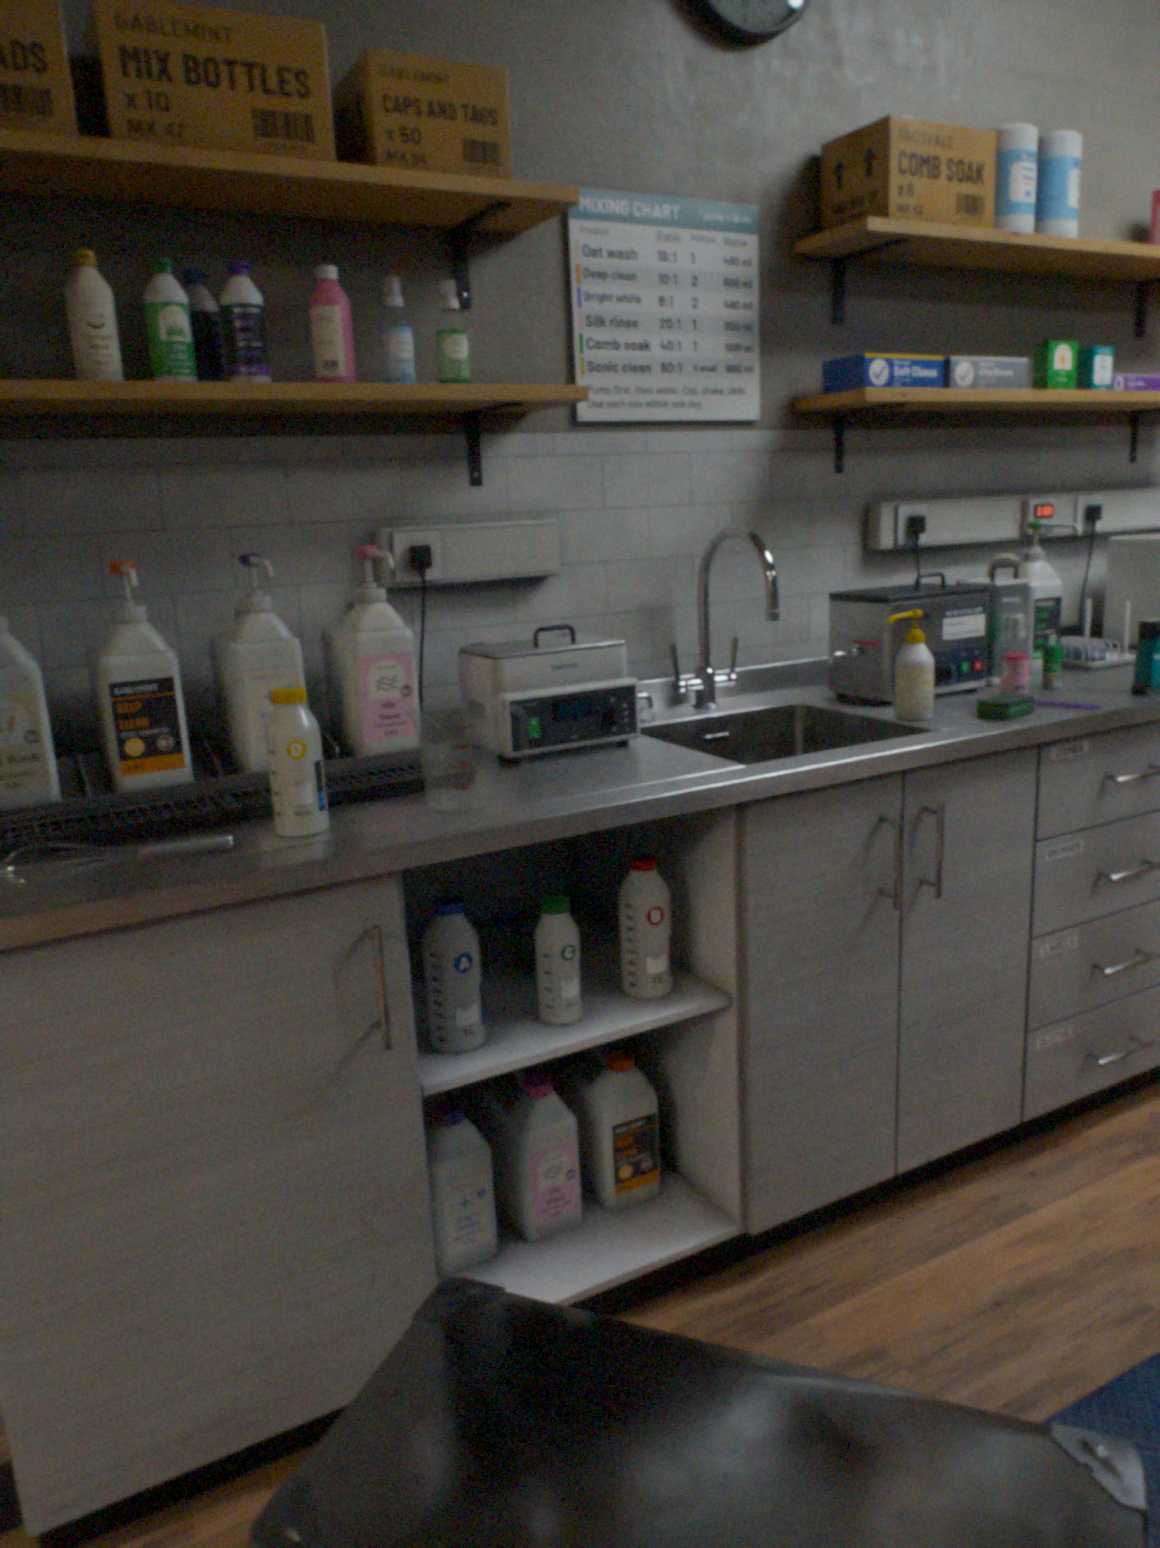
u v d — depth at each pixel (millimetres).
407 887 2073
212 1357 1453
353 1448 1187
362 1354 1560
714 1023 1865
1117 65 2582
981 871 1993
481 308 1967
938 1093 2046
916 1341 1773
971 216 2194
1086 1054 2240
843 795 1803
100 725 1659
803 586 2409
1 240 1611
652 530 2205
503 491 2041
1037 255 2361
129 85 1477
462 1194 1785
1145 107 2648
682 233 2115
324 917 1418
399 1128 1524
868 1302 1864
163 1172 1378
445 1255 1788
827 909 1831
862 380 2179
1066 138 2334
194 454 1780
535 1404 1234
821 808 1785
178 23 1490
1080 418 2731
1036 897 2079
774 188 2206
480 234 1943
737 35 2079
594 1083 1949
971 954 2020
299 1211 1475
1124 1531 1053
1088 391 2415
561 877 2229
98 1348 1378
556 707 1840
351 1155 1497
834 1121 1928
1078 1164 2214
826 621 2457
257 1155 1433
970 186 2179
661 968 1801
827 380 2260
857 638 2214
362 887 1435
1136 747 2140
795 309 2281
